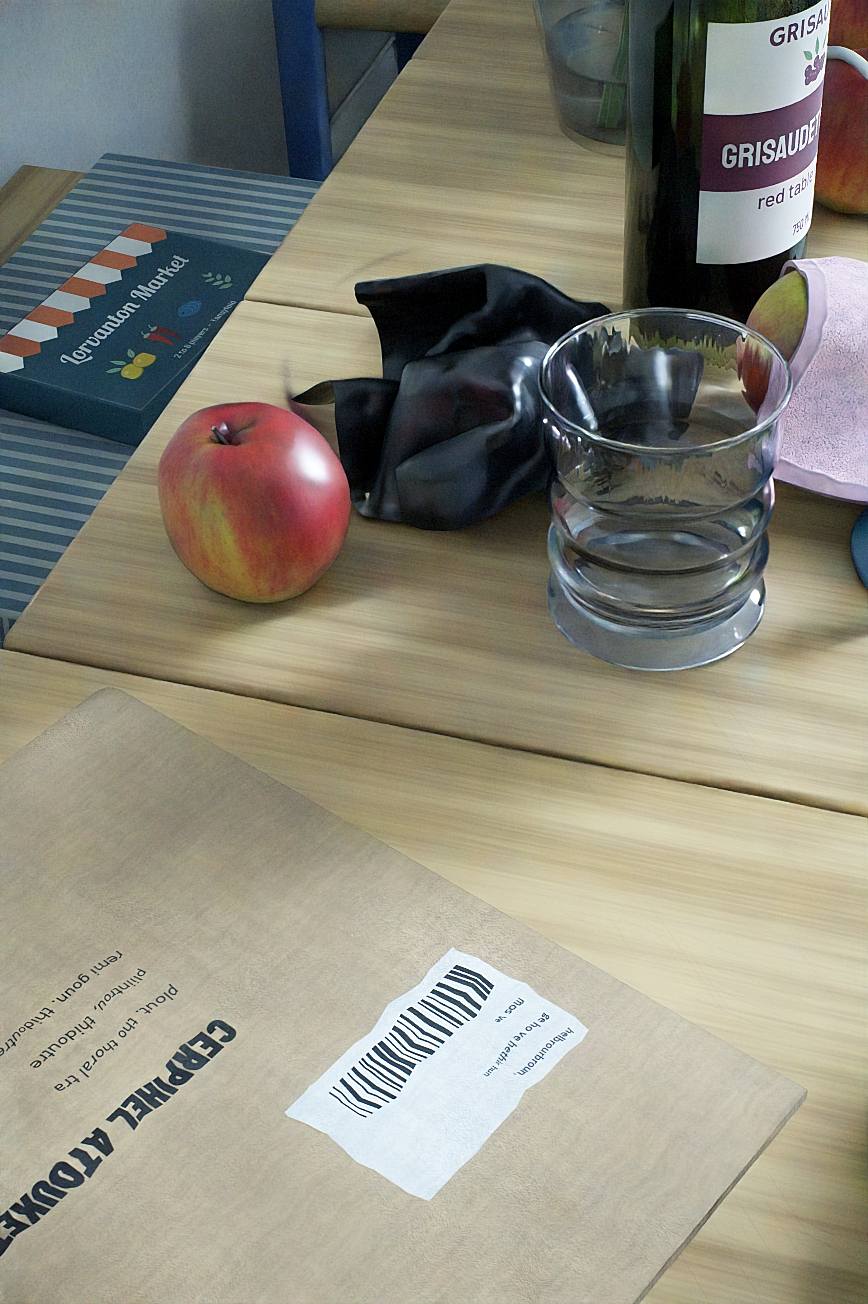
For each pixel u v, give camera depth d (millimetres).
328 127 1916
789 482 770
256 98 2089
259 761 703
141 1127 591
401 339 839
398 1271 554
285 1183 575
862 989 622
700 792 684
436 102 1044
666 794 684
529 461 775
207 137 1990
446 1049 606
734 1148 578
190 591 770
